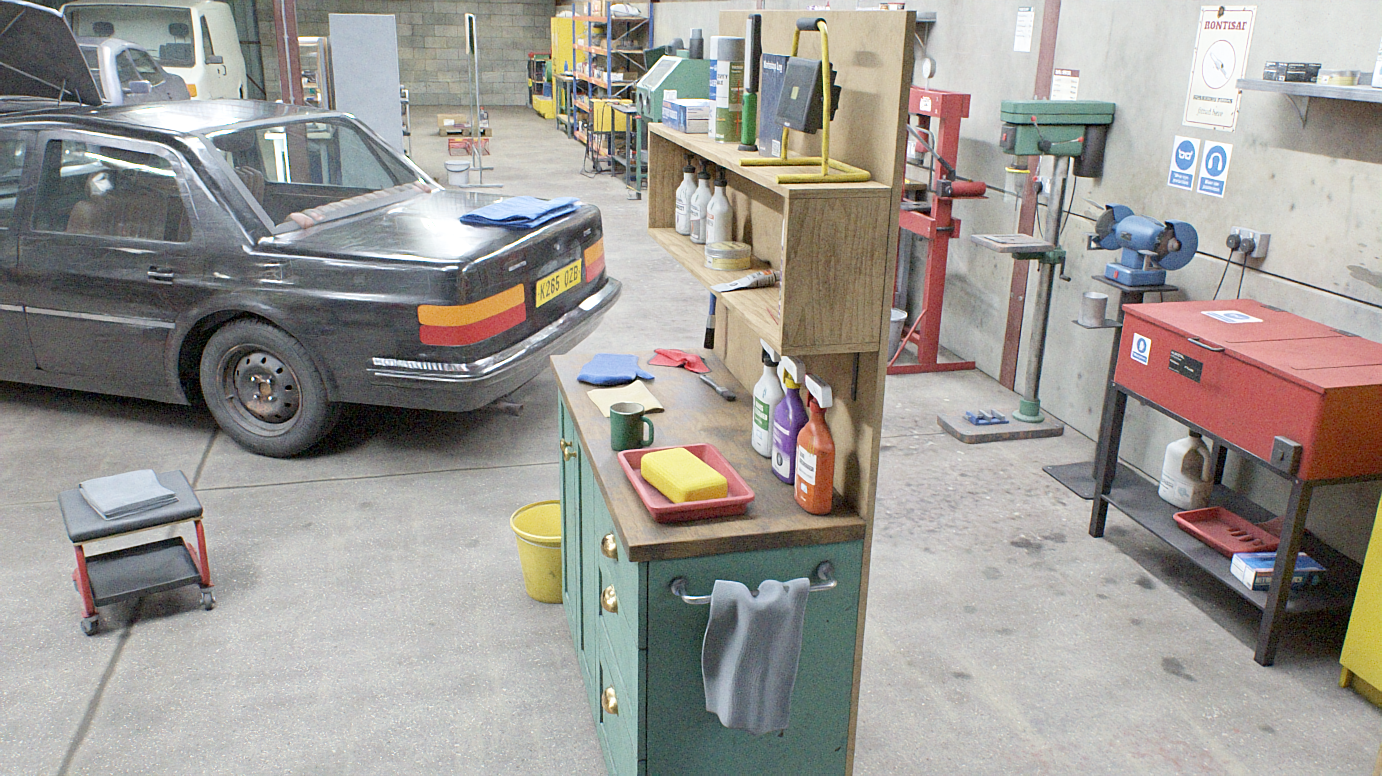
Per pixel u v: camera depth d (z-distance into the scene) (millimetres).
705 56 11222
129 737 2859
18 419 5016
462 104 22509
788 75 2061
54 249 4580
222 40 15447
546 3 22280
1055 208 4845
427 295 4186
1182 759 2869
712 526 2105
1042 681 3196
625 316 6971
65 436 4832
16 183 5930
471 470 4574
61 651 3231
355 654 3250
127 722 2918
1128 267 4296
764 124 2288
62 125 4593
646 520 2124
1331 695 3161
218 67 14695
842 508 2196
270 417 4596
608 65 13482
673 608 2102
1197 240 4092
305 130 8558
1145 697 3131
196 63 13658
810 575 2156
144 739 2852
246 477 4455
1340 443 3079
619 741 2470
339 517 4123
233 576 3679
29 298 4656
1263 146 3922
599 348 6289
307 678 3128
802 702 2254
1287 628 3510
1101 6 4786
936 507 4327
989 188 5840
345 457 4676
